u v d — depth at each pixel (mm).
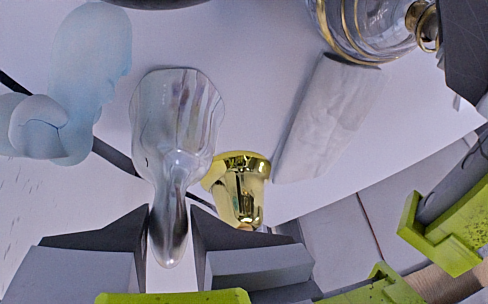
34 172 146
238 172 247
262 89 194
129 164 456
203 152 146
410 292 73
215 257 73
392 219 726
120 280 55
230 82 184
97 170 215
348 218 825
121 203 226
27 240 123
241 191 238
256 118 219
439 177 681
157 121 137
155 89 150
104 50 104
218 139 233
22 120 54
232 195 237
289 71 183
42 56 130
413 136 278
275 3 138
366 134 260
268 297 71
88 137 102
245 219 227
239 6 137
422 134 278
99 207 199
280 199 352
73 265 55
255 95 198
